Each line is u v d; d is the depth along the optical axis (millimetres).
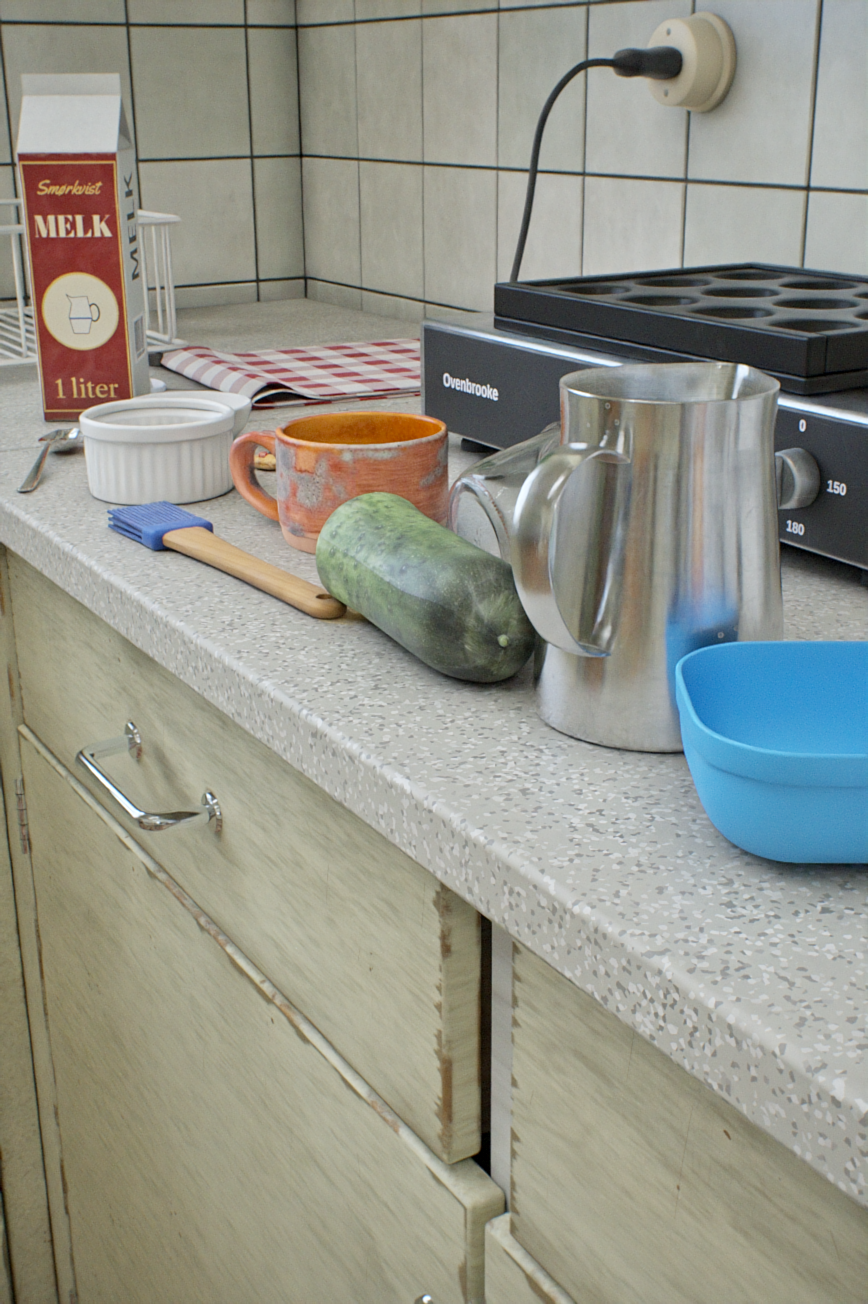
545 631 536
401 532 655
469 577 606
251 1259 873
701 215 1211
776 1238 456
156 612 726
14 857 1184
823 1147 383
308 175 1748
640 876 474
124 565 791
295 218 1772
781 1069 391
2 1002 1222
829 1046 390
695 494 536
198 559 792
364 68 1603
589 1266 552
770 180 1141
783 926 445
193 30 1653
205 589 751
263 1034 792
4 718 1132
